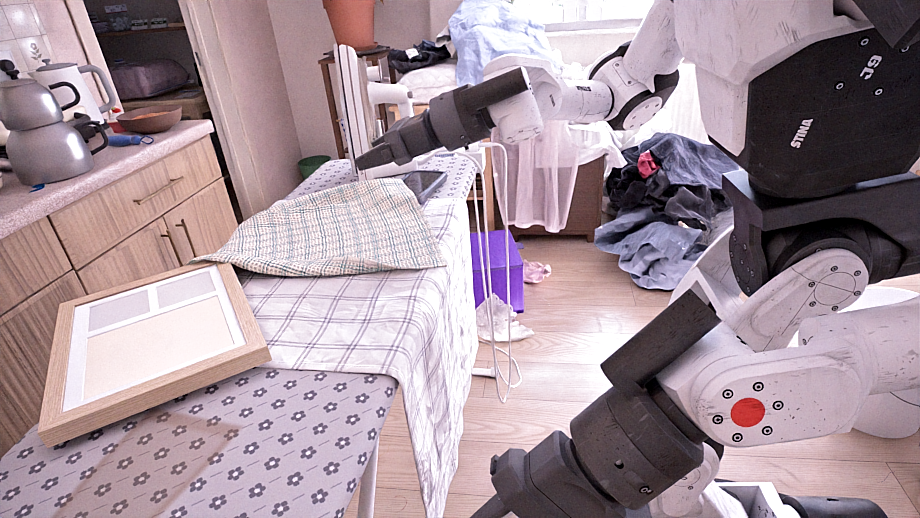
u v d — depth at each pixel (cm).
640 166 235.6
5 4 157.7
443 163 121.4
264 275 79.9
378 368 58.4
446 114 76.7
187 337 62.1
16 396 108.3
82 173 124.7
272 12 313.9
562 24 297.3
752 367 34.8
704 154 243.7
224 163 345.4
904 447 145.6
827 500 97.6
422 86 247.8
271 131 318.8
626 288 228.7
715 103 58.8
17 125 114.7
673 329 38.6
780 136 51.3
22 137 115.9
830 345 35.1
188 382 55.4
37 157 117.0
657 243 214.1
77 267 123.1
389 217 95.3
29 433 53.6
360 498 104.0
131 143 146.0
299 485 45.9
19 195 114.7
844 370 33.9
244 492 45.6
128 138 145.0
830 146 50.5
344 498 45.2
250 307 72.1
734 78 50.4
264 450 49.7
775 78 48.3
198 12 258.5
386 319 66.7
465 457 154.9
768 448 149.4
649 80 85.9
